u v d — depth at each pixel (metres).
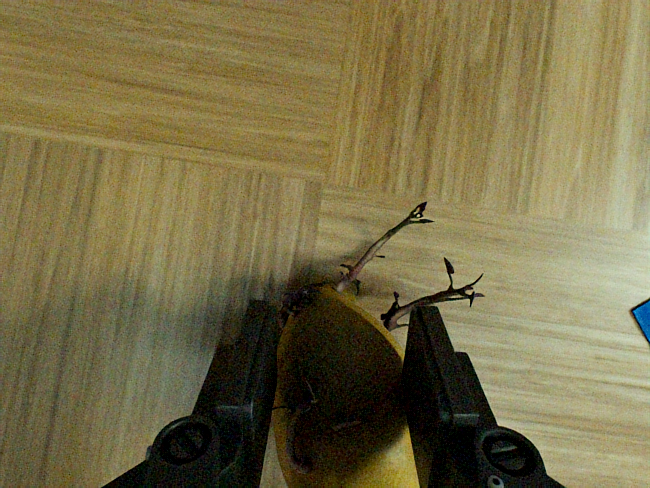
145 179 0.166
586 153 0.176
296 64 0.171
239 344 0.100
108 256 0.164
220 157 0.167
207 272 0.165
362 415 0.109
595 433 0.171
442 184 0.172
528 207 0.173
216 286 0.165
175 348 0.163
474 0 0.176
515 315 0.171
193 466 0.075
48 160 0.164
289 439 0.117
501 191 0.173
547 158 0.175
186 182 0.166
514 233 0.173
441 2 0.175
